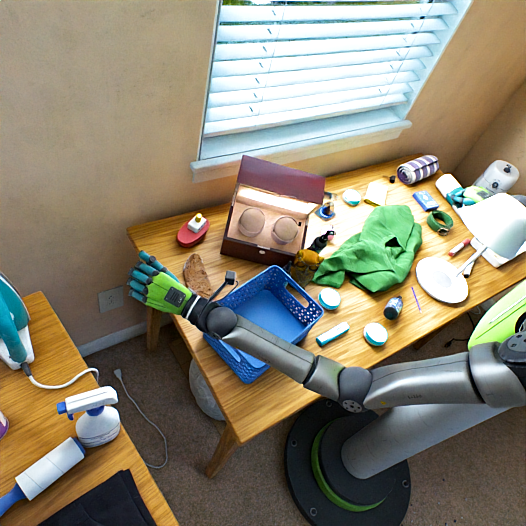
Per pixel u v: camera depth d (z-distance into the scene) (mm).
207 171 1291
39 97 881
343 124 1573
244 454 1701
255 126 1293
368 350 1222
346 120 1595
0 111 865
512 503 1878
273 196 1294
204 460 1652
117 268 1447
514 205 1195
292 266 1246
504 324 839
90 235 1257
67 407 744
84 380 995
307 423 1789
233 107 1241
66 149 1000
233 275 943
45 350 1014
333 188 1631
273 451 1737
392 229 1513
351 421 1744
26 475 823
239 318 927
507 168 1929
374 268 1362
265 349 901
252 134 1393
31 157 971
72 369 1003
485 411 1033
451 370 755
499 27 1585
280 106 1314
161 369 1819
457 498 1824
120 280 1510
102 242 1307
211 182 1360
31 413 930
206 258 1271
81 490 871
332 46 1244
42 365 993
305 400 1081
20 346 905
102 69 902
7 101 857
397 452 1351
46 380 976
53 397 958
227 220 1251
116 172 1127
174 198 1325
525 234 1180
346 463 1613
